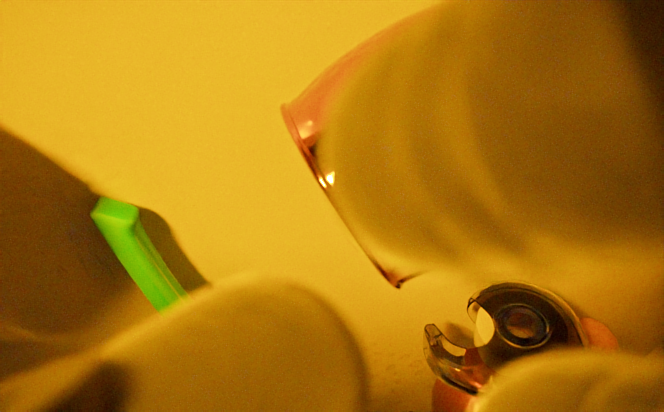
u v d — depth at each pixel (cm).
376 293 35.8
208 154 25.4
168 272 28.3
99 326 32.9
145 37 21.0
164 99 23.0
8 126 22.5
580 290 40.4
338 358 5.0
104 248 28.4
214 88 23.0
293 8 21.2
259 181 27.1
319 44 22.5
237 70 22.7
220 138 24.9
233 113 24.1
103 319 32.5
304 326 5.0
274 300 5.1
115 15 20.2
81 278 29.7
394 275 19.1
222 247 30.0
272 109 24.3
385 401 47.6
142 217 27.4
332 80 18.6
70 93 22.0
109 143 24.0
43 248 27.6
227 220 28.6
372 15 22.1
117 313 32.3
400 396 47.4
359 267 33.5
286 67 23.0
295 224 29.8
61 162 24.2
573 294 40.6
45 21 19.9
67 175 24.8
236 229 29.2
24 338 32.3
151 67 21.9
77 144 23.7
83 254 28.4
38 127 22.8
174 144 24.7
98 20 20.2
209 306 5.0
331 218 30.0
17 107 22.0
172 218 27.8
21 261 28.0
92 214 24.9
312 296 5.5
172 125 23.9
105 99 22.5
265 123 24.8
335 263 32.8
